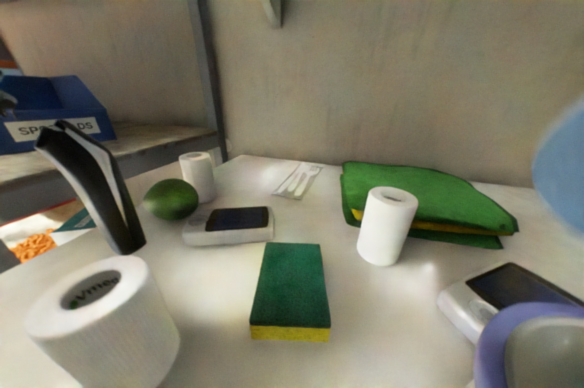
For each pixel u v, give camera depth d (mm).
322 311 135
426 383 119
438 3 322
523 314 78
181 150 427
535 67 320
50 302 86
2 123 283
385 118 418
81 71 625
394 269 198
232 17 425
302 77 434
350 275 191
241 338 139
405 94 389
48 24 585
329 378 121
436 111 386
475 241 226
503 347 68
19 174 228
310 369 124
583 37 292
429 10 329
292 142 508
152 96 582
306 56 414
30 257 552
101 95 644
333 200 327
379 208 178
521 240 243
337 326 148
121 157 316
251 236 221
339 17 369
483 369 63
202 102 539
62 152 147
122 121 666
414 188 283
